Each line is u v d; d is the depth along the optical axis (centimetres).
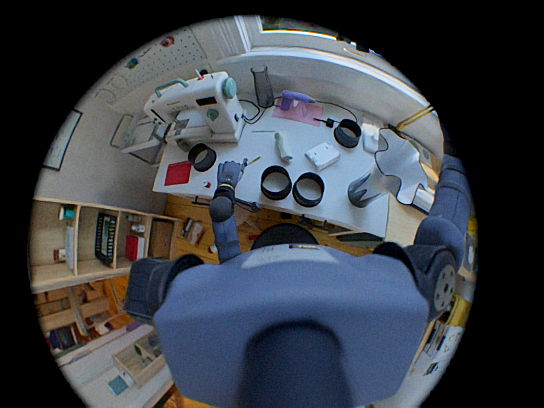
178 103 35.3
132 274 19.1
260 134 55.0
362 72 22.7
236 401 5.2
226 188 42.1
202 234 144.2
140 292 17.9
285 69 36.6
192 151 56.3
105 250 82.2
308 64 30.8
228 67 38.8
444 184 10.7
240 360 10.6
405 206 44.7
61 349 98.0
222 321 10.8
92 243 75.8
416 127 31.8
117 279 181.6
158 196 139.7
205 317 11.1
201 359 11.4
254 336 10.1
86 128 41.6
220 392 11.4
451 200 9.5
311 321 9.3
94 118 43.3
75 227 46.9
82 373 49.6
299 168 52.8
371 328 8.5
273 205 55.6
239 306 10.6
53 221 39.6
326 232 122.0
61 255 45.9
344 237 101.0
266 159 55.1
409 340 7.5
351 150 47.7
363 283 10.5
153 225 121.8
